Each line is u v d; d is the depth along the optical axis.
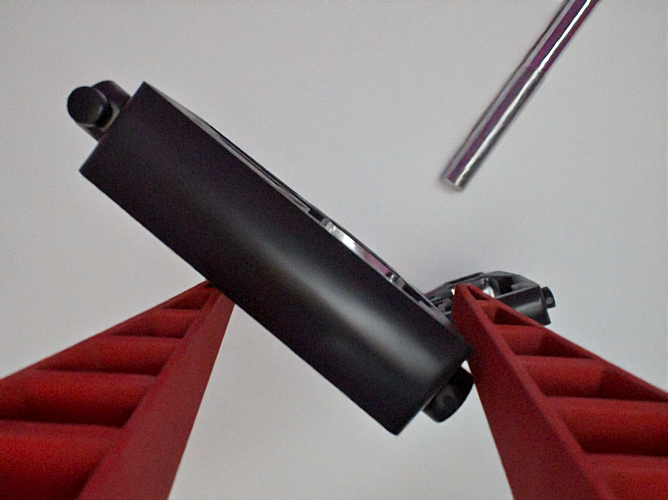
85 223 0.334
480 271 0.340
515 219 0.337
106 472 0.055
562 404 0.071
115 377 0.074
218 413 0.347
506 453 0.081
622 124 0.332
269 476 0.352
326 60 0.326
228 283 0.093
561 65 0.328
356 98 0.328
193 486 0.352
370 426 0.349
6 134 0.328
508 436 0.081
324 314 0.092
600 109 0.330
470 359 0.104
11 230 0.334
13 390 0.073
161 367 0.086
